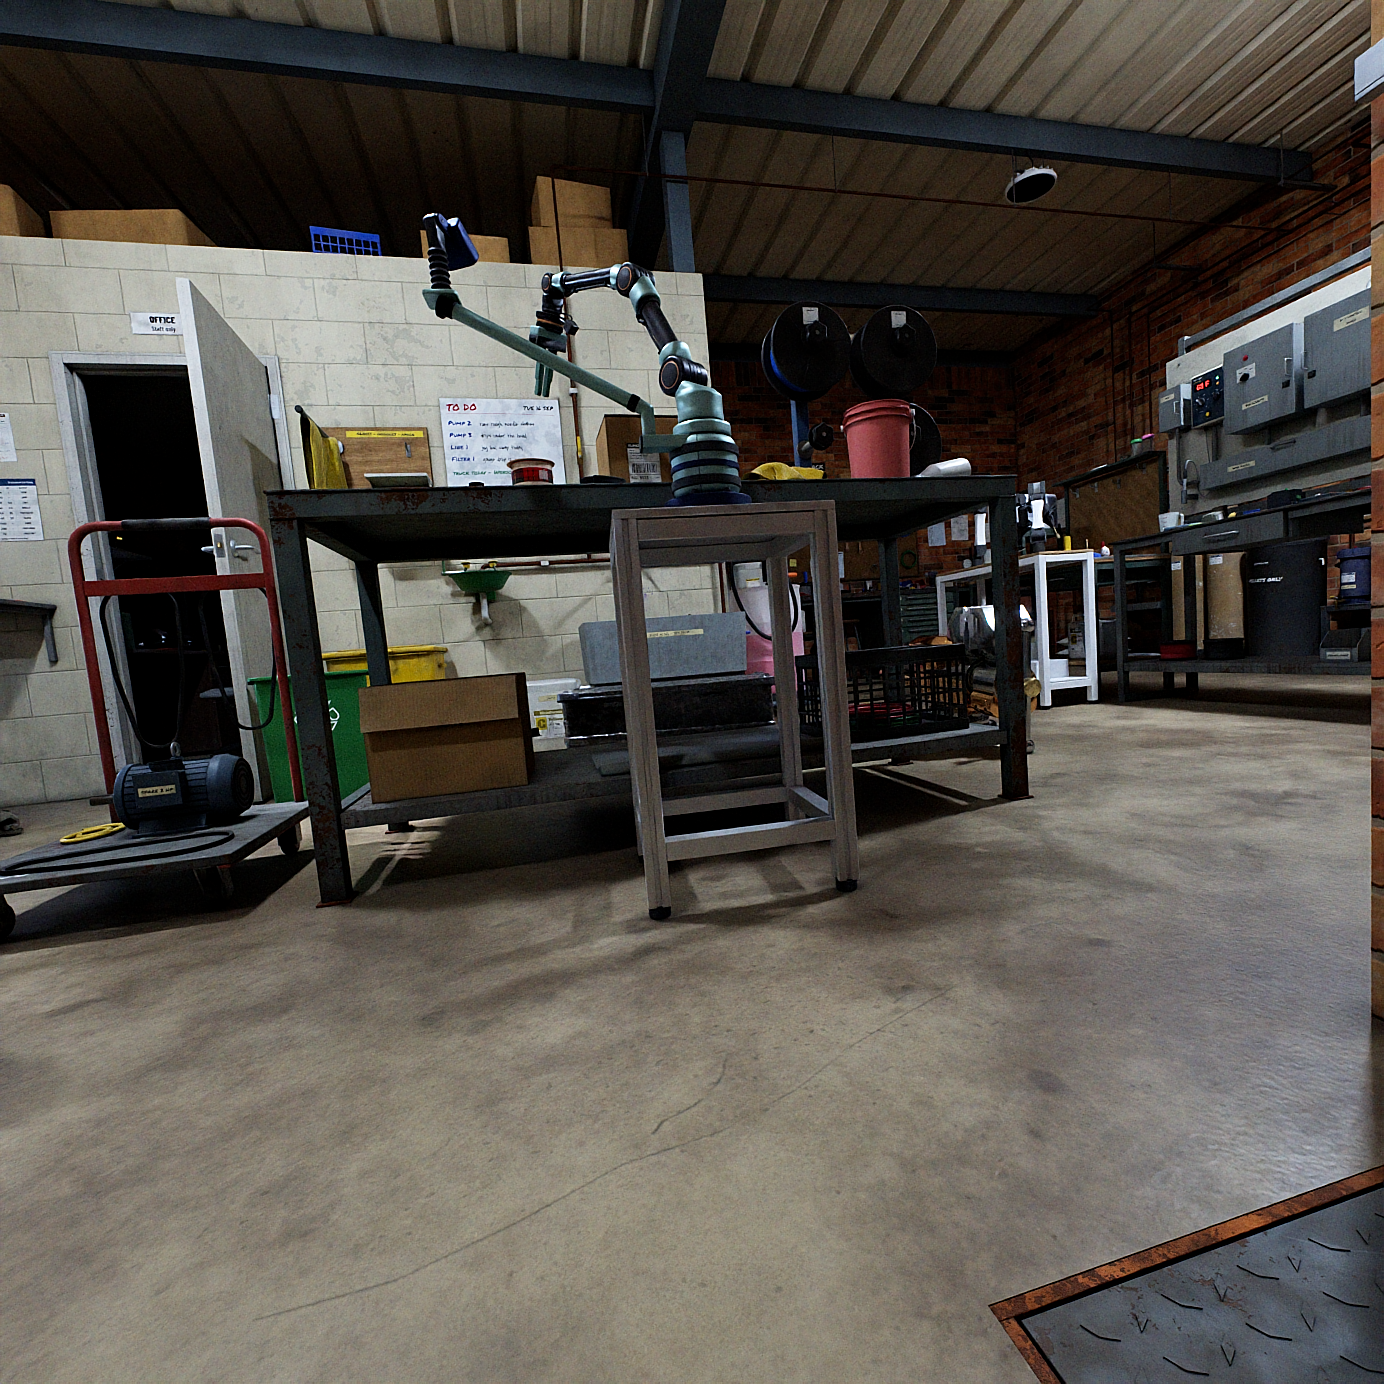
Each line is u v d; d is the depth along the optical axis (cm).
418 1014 97.0
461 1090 78.8
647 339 384.0
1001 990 90.8
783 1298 50.7
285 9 319.7
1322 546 478.7
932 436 203.9
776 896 130.9
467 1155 68.2
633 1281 53.1
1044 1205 56.9
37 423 318.0
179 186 426.5
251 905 150.9
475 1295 53.0
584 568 383.3
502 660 375.6
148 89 359.5
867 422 176.5
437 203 461.2
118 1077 87.2
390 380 353.3
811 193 482.5
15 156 394.2
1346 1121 63.4
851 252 560.8
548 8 329.7
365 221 473.6
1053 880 127.7
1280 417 313.8
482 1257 56.3
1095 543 446.9
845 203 496.6
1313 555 477.7
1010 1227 55.1
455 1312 51.7
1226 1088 69.0
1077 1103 68.6
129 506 541.7
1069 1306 48.5
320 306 343.4
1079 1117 66.6
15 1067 91.6
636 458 194.4
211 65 325.2
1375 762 75.2
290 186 434.4
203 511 604.9
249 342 336.9
